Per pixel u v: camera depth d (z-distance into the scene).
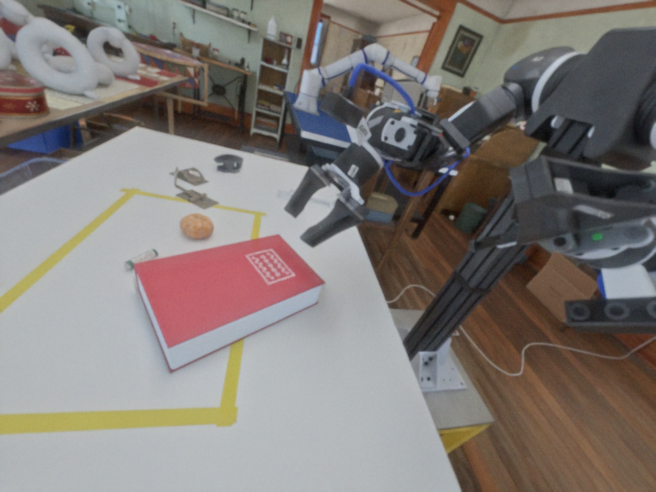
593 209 0.162
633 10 2.299
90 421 0.260
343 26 8.552
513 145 2.853
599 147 0.354
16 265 0.369
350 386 0.367
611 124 0.345
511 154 2.916
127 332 0.339
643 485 1.154
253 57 3.440
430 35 3.726
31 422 0.247
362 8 7.114
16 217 0.436
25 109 0.693
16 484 0.216
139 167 0.680
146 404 0.284
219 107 3.699
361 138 0.349
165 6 3.027
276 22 3.269
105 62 1.269
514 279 2.416
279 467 0.273
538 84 0.449
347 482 0.280
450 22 3.561
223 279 0.386
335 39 8.735
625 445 1.296
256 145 3.384
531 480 1.036
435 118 0.396
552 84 0.429
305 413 0.322
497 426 1.180
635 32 0.334
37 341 0.302
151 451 0.255
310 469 0.280
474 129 0.509
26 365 0.281
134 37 2.772
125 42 1.247
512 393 1.354
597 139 0.358
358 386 0.370
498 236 0.251
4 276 0.351
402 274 1.949
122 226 0.490
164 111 3.248
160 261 0.380
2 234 0.402
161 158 0.756
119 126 2.219
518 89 0.476
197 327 0.314
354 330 0.450
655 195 0.163
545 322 1.983
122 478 0.236
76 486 0.224
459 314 0.612
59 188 0.525
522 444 1.146
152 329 0.351
